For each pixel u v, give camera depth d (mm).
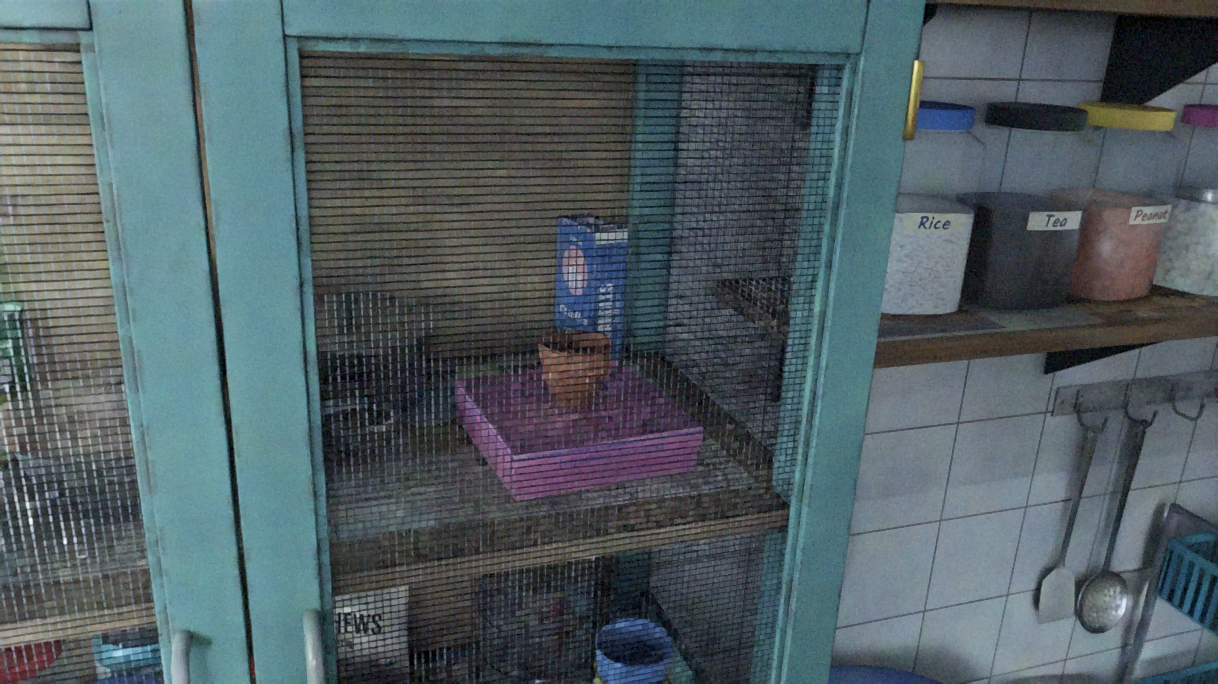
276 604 590
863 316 667
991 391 1304
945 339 941
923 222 968
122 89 472
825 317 663
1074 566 1481
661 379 971
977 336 954
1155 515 1506
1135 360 1377
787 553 724
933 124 948
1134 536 1506
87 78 470
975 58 1123
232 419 544
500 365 987
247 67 487
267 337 535
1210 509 1547
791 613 739
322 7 489
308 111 882
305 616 594
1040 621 1426
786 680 758
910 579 1371
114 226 495
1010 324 995
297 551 583
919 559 1364
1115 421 1405
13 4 446
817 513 712
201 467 546
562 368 767
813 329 665
